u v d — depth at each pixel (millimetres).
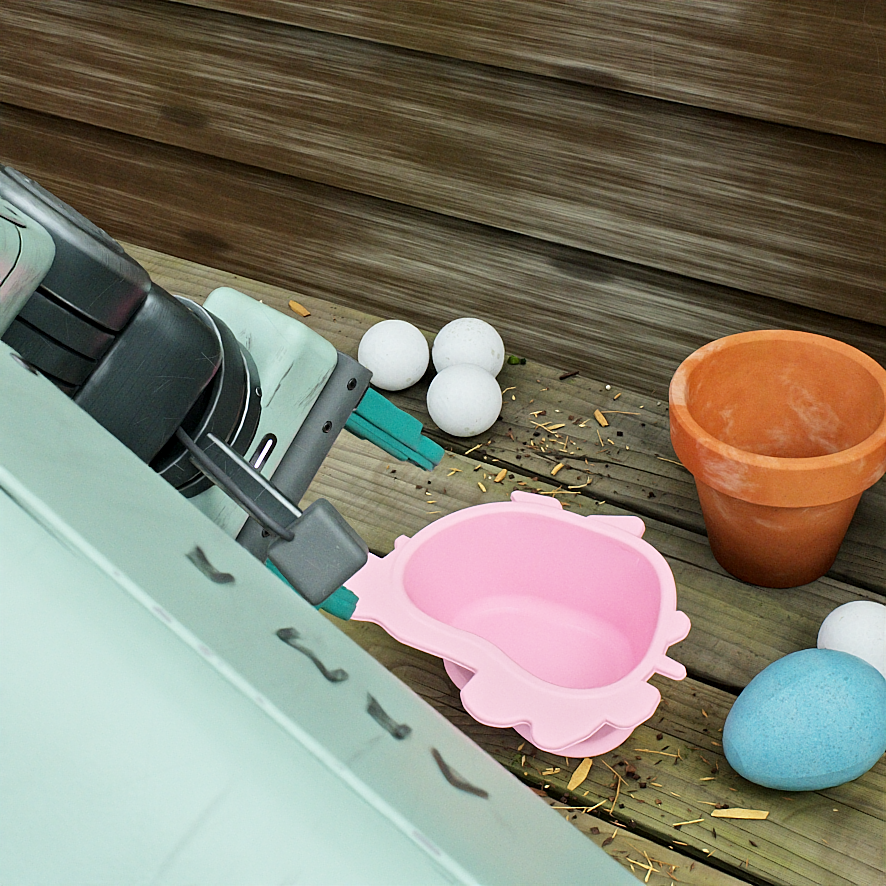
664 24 935
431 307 1150
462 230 1107
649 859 745
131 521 163
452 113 1056
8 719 132
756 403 893
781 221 961
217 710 135
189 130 1188
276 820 130
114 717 132
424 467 685
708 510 862
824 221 946
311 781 134
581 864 166
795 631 846
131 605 141
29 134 1302
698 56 932
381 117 1089
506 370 1043
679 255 1008
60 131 1281
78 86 1231
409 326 1022
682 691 821
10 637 134
